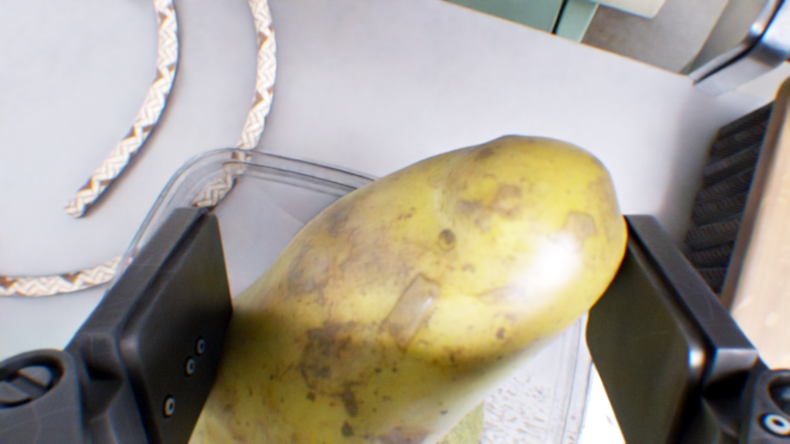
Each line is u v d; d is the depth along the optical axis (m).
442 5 0.318
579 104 0.301
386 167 0.303
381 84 0.312
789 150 0.224
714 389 0.075
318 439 0.095
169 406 0.088
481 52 0.311
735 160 0.263
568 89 0.303
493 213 0.089
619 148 0.295
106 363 0.077
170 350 0.089
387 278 0.095
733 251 0.229
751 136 0.258
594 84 0.302
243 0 0.329
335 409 0.094
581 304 0.091
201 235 0.102
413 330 0.090
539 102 0.303
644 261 0.092
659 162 0.292
